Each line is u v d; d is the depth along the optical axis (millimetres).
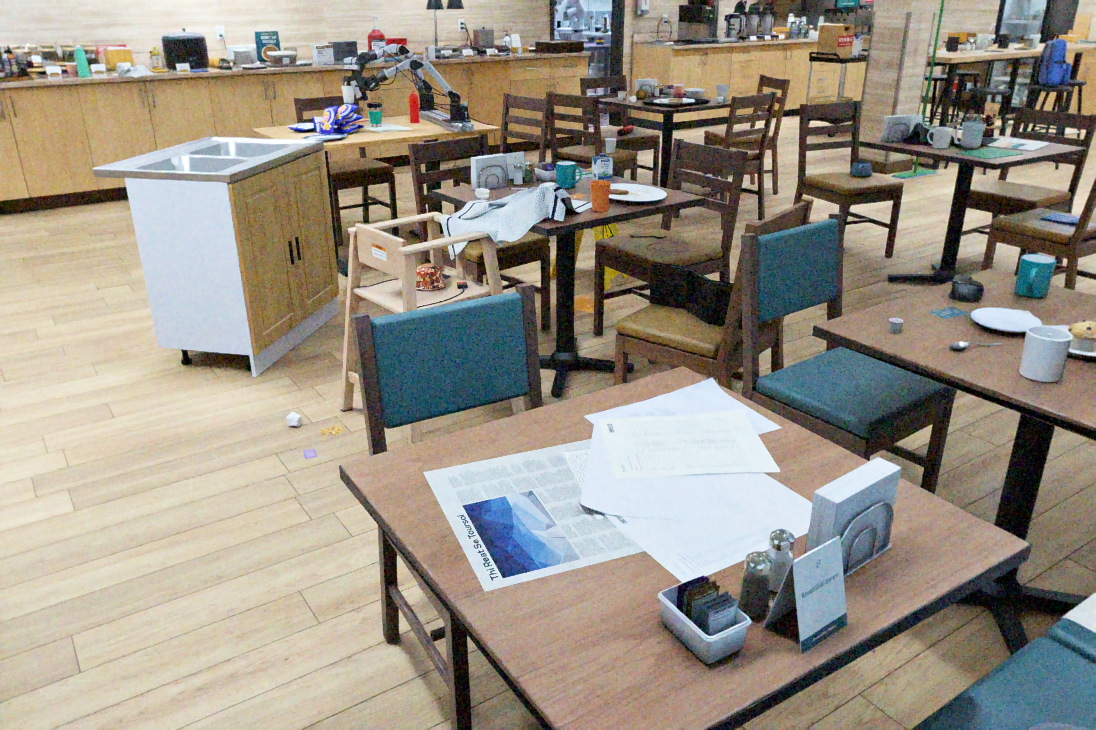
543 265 3953
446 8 7941
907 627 1113
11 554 2475
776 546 1114
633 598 1134
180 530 2581
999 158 4017
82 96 6207
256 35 7061
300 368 3680
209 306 3513
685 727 936
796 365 2547
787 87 6384
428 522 1298
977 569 1187
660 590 1149
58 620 2215
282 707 1943
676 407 1647
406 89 7559
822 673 1031
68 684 2011
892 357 1892
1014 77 8833
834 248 2588
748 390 2510
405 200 6593
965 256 5158
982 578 1188
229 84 6734
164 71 6597
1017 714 1323
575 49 8421
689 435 1539
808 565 1030
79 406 3354
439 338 1885
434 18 8099
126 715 1924
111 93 6303
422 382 1889
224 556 2462
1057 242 3914
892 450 2638
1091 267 4945
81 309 4375
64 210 6346
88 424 3215
